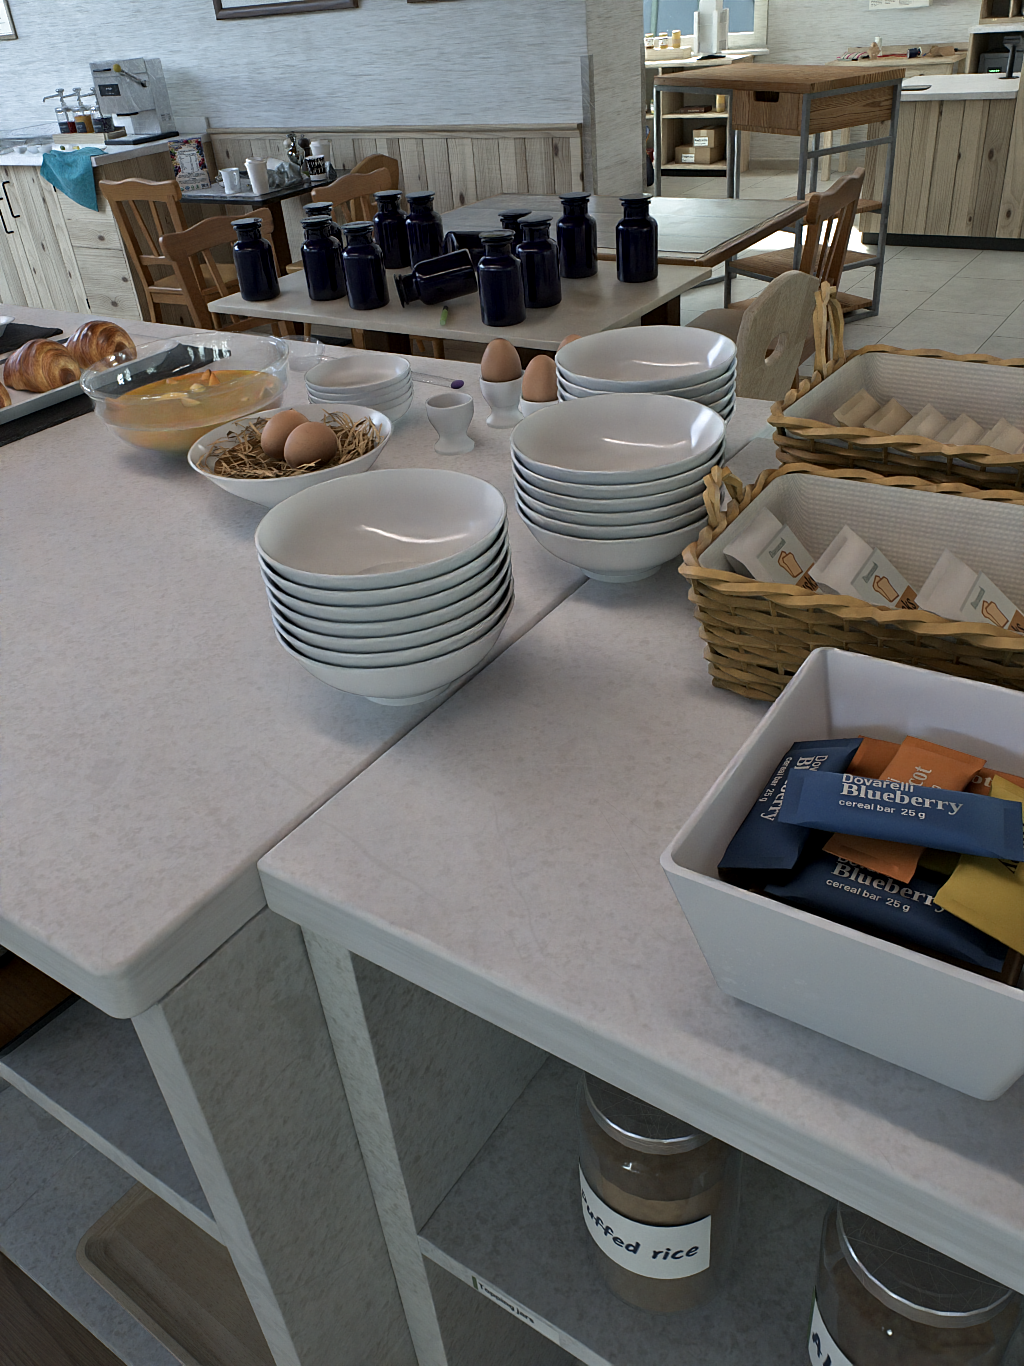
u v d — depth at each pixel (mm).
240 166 5351
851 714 580
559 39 4140
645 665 742
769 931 439
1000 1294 552
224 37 5034
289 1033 682
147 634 839
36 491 1114
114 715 747
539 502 788
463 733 694
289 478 916
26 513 1066
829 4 7468
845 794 469
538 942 540
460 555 636
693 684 718
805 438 821
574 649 767
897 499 730
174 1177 768
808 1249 776
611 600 821
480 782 650
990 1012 395
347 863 600
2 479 1151
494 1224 811
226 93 5193
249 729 719
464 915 560
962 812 453
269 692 755
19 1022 893
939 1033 424
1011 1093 448
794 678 556
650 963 522
